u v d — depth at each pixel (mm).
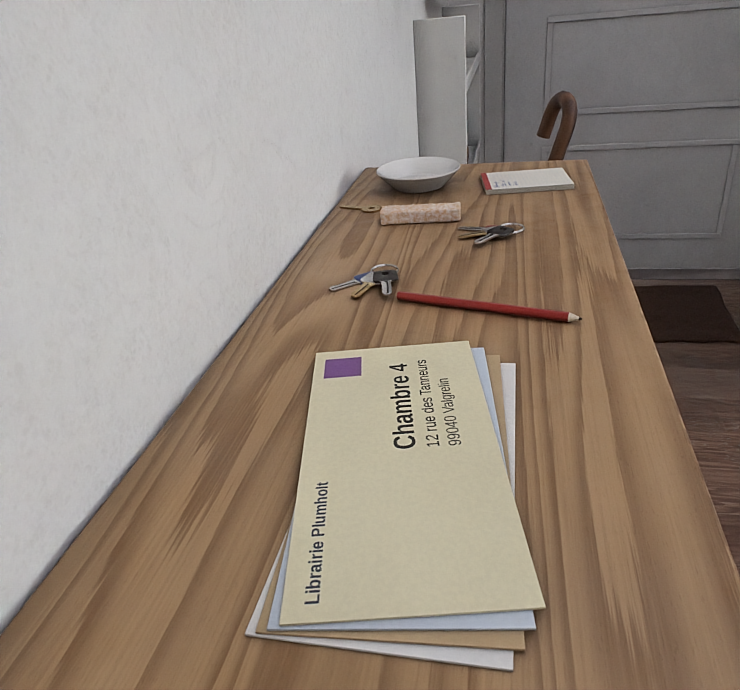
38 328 297
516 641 245
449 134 1438
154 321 394
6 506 281
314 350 464
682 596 259
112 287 352
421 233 660
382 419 372
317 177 715
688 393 1702
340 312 515
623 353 423
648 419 360
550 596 264
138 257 376
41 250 298
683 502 303
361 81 908
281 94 599
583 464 333
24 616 279
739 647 238
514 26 2008
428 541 288
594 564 277
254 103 537
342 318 505
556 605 260
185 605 277
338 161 799
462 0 1998
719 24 1896
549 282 530
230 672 247
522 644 243
